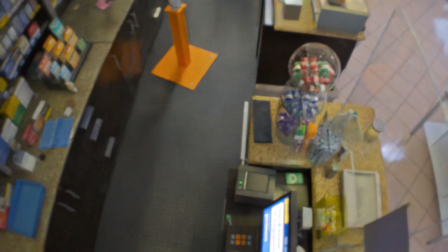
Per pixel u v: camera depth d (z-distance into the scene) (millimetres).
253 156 1329
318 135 1204
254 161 1326
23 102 1580
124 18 2077
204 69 2832
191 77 2778
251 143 1367
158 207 2140
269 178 1245
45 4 1565
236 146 2418
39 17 1650
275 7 1912
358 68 3092
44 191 1334
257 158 1325
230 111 2596
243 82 2769
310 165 1317
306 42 1947
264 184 1224
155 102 2638
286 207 802
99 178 1957
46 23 1664
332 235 1141
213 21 3234
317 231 1153
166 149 2395
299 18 1846
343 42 1899
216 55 2933
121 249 1960
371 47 3288
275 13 1878
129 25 2251
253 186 1219
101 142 1966
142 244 1989
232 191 1344
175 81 2752
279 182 1368
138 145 2409
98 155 1929
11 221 1213
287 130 1306
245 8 3371
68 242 1502
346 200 1184
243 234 1186
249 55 2955
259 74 2302
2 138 1377
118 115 2239
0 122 1406
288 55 2081
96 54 1854
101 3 2121
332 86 2336
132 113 2574
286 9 1761
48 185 1365
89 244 1782
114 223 2060
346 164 1310
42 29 1632
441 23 3766
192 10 3344
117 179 2246
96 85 1819
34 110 1614
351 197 1207
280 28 1808
